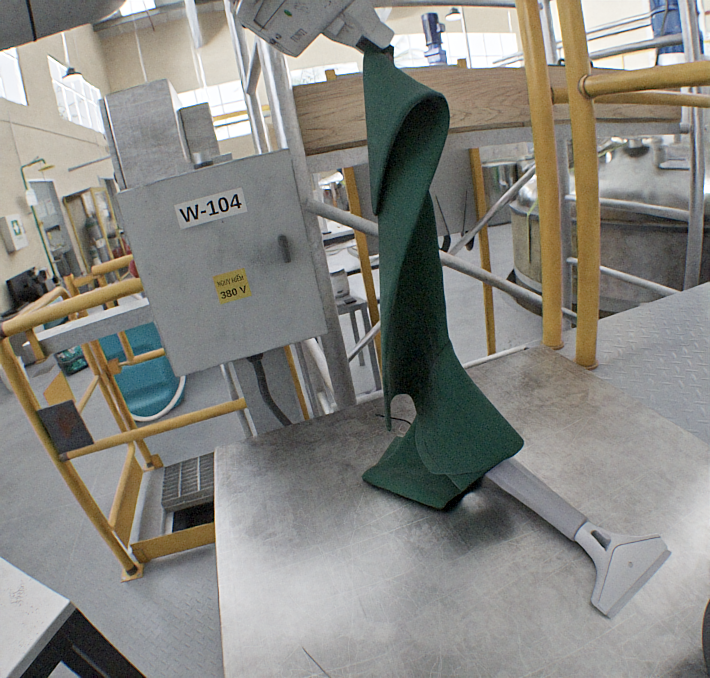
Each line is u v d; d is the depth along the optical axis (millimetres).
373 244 1763
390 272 353
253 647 346
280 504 519
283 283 661
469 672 298
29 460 2217
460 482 475
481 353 2490
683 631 275
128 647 1110
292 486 546
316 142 801
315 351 1355
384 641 337
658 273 2168
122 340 1740
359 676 310
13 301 4193
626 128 1006
